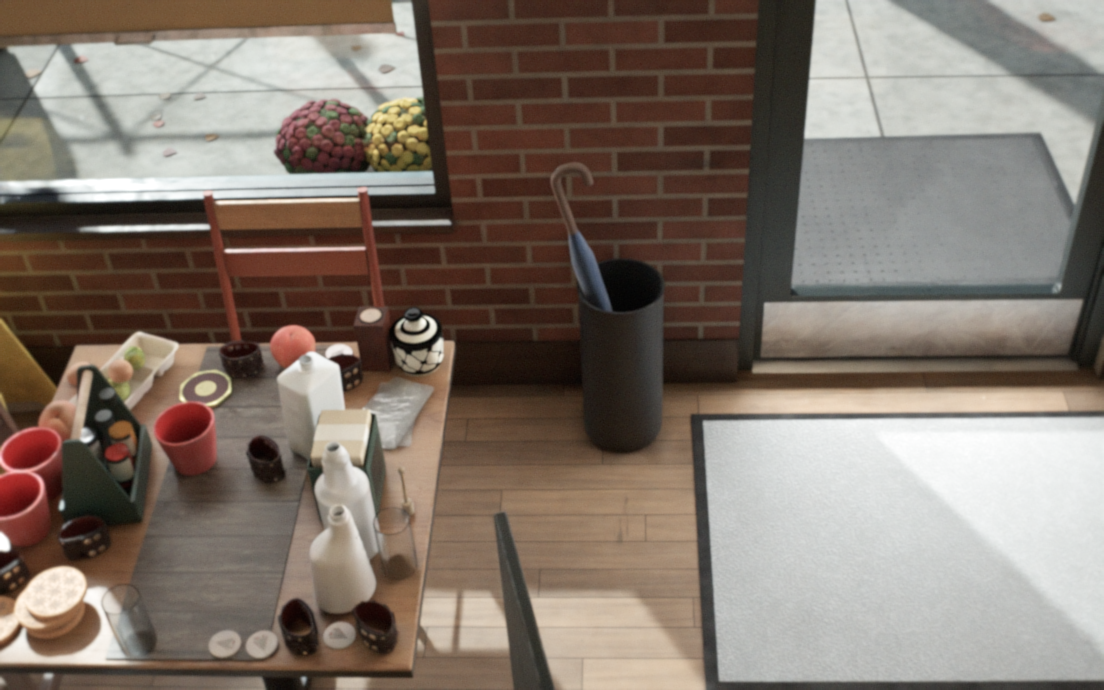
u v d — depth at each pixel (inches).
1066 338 140.27
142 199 131.47
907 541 125.24
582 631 120.01
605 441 135.19
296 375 91.66
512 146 123.86
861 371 142.58
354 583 84.30
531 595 123.21
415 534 90.53
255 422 98.96
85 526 91.01
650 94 119.60
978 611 119.04
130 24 113.96
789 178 128.32
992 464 131.70
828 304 138.49
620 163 124.65
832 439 135.24
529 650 49.69
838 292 138.10
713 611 120.58
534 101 120.55
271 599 86.95
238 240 132.40
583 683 116.02
